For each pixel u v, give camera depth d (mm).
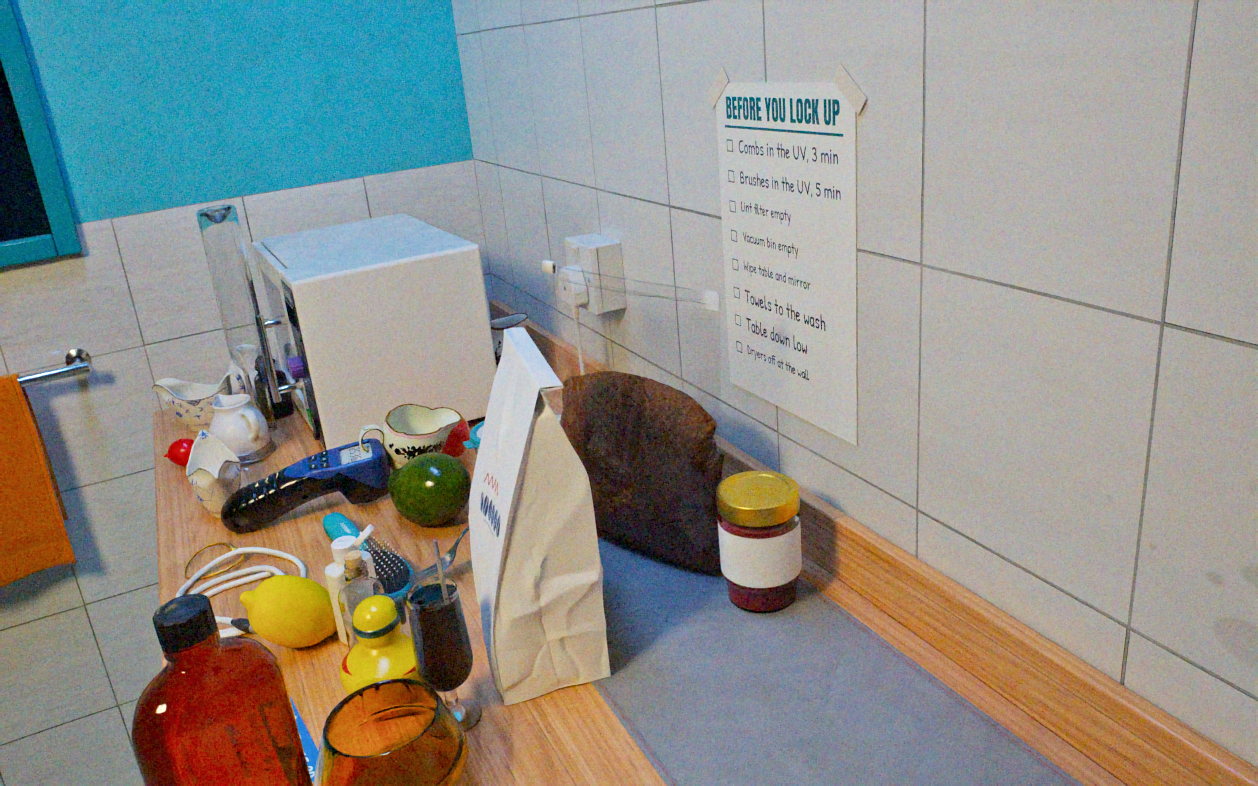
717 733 711
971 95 636
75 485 1535
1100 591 632
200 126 1476
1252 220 485
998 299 656
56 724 1623
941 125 666
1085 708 642
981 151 639
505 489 735
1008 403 669
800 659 782
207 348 1570
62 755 1642
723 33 885
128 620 1631
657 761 690
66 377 1428
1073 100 565
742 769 675
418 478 1020
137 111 1431
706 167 967
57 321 1460
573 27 1180
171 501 1202
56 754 1637
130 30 1398
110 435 1539
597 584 751
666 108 1015
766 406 967
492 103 1523
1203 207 507
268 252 1369
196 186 1497
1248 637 540
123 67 1407
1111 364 584
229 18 1453
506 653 752
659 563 942
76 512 1547
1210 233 507
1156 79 514
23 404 1403
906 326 748
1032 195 609
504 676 757
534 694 771
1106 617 632
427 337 1256
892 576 808
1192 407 540
